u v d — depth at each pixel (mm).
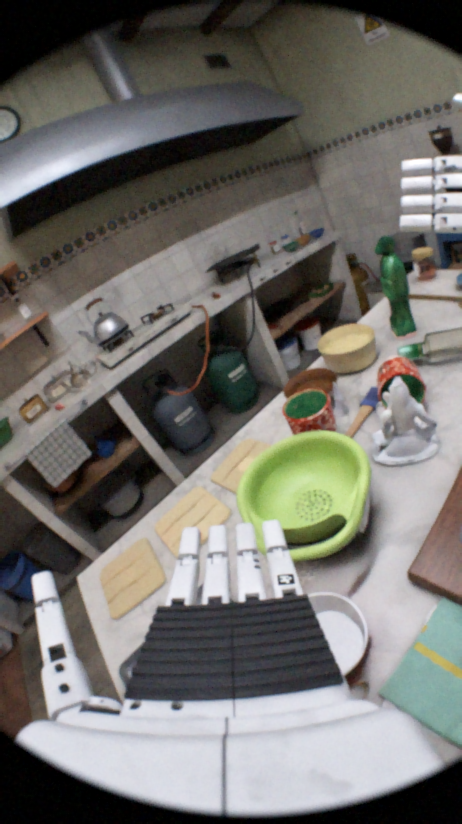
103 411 1961
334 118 2015
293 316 2278
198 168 1923
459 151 1571
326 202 2699
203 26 1464
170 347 2155
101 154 1083
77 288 1679
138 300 1934
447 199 208
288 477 472
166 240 1938
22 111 1128
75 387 1469
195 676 85
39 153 985
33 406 1516
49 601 140
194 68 1622
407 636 269
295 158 2380
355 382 662
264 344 2069
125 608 427
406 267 2199
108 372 1529
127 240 1783
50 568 1707
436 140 1452
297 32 1544
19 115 1129
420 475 422
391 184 2133
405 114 1627
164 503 606
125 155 1182
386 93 1594
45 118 1229
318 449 455
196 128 1294
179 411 1862
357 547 381
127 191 1693
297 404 572
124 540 563
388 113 1710
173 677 84
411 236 2045
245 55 1793
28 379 1622
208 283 2213
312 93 1944
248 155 2121
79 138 1059
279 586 156
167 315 1702
